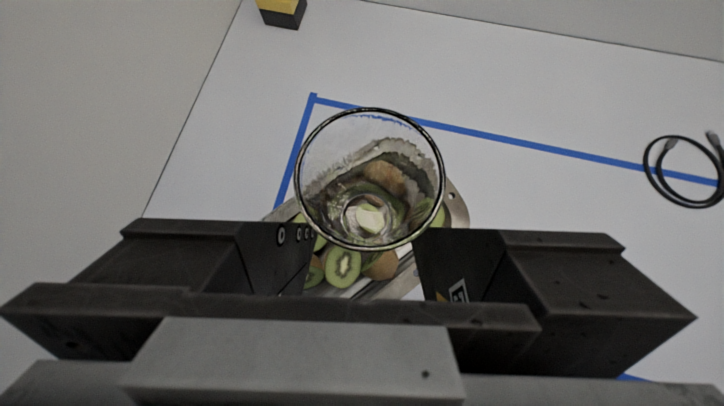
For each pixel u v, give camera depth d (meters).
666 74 0.426
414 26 0.457
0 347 0.250
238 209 0.371
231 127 0.406
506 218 0.365
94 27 0.266
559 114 0.408
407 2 0.458
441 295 0.088
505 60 0.436
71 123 0.264
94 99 0.280
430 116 0.409
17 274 0.250
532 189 0.376
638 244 0.354
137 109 0.329
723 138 0.395
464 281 0.070
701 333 0.325
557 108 0.411
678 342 0.322
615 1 0.384
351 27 0.457
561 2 0.401
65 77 0.252
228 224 0.053
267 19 0.446
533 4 0.413
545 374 0.051
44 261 0.268
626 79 0.424
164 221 0.054
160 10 0.330
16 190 0.236
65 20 0.243
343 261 0.313
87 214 0.299
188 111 0.411
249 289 0.059
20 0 0.213
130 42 0.303
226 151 0.396
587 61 0.434
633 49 0.440
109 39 0.281
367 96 0.420
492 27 0.455
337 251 0.311
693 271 0.344
